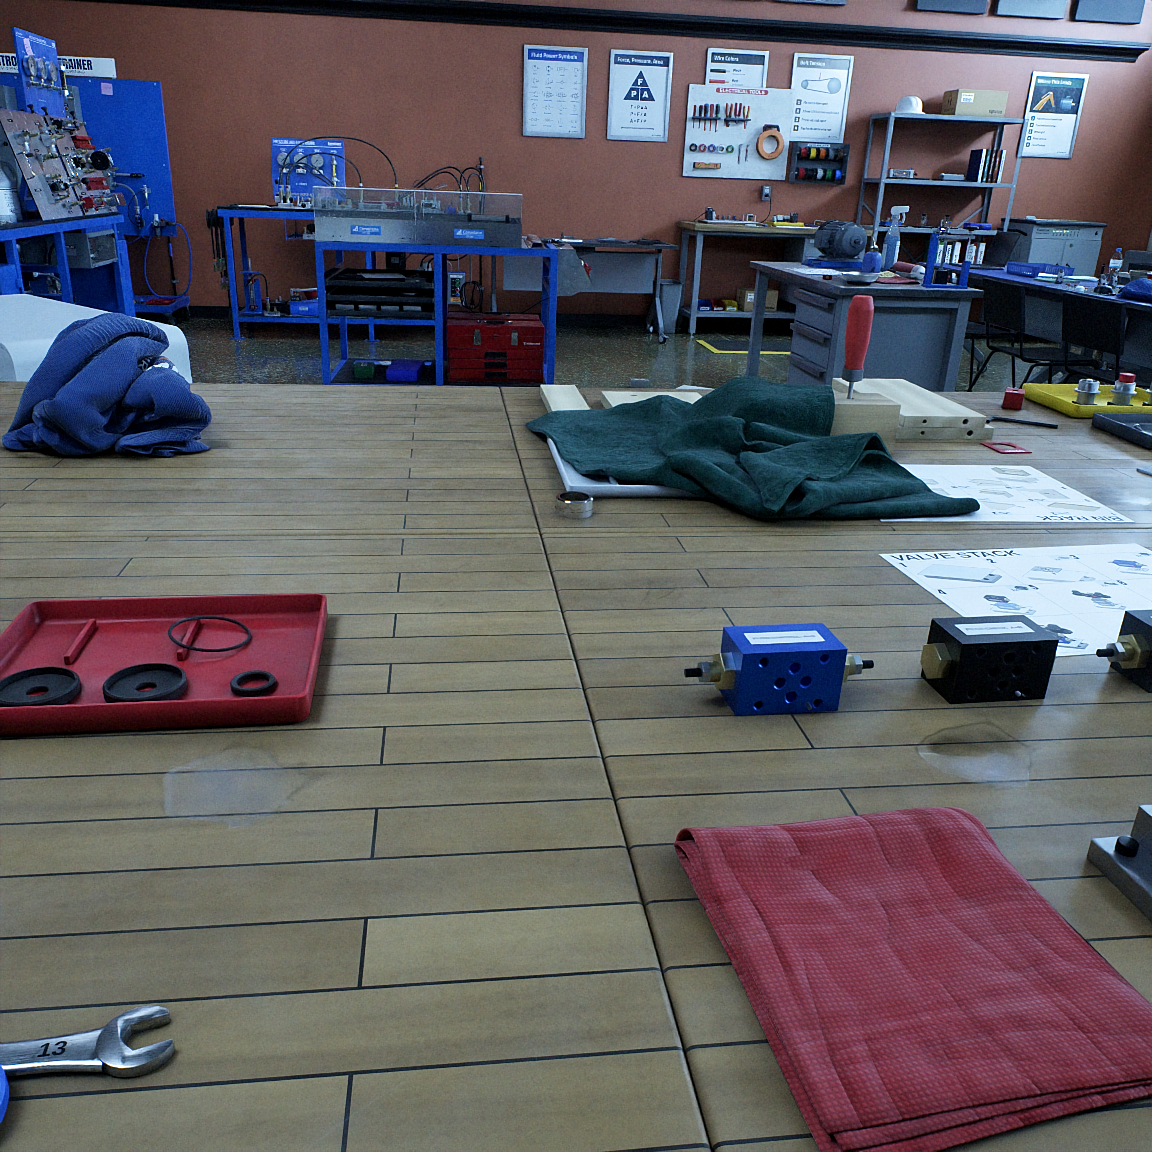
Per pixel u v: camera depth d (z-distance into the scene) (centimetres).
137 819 50.8
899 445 131.1
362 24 758.6
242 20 747.9
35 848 48.4
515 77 785.7
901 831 49.9
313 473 109.3
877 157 843.5
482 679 66.2
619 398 144.9
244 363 645.1
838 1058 37.5
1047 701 66.2
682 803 53.9
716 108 808.3
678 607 78.6
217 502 98.8
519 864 48.6
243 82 763.6
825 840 49.0
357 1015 39.6
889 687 67.3
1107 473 121.6
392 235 490.2
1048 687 68.1
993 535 98.0
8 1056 36.5
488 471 112.6
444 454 118.7
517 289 771.6
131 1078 36.5
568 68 787.3
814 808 53.9
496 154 805.5
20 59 492.5
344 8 750.7
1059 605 81.7
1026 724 63.3
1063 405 153.2
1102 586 86.0
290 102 772.8
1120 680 69.5
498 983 41.4
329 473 109.6
